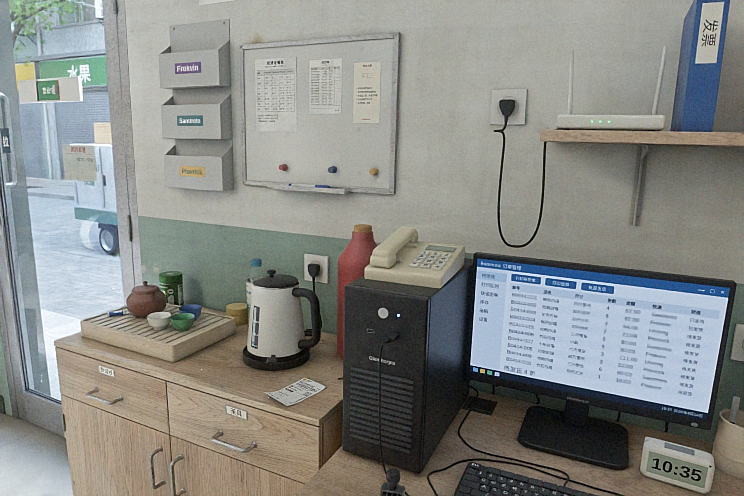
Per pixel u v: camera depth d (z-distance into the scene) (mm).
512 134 1232
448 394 1093
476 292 1147
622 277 1009
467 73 1254
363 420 995
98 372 1383
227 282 1714
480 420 1176
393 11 1308
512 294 1112
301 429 1098
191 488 1295
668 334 990
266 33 1484
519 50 1192
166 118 1641
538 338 1104
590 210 1185
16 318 2355
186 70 1570
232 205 1650
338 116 1419
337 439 1160
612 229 1171
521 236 1264
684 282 963
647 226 1138
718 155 1056
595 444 1066
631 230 1154
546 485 919
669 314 983
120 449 1400
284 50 1459
